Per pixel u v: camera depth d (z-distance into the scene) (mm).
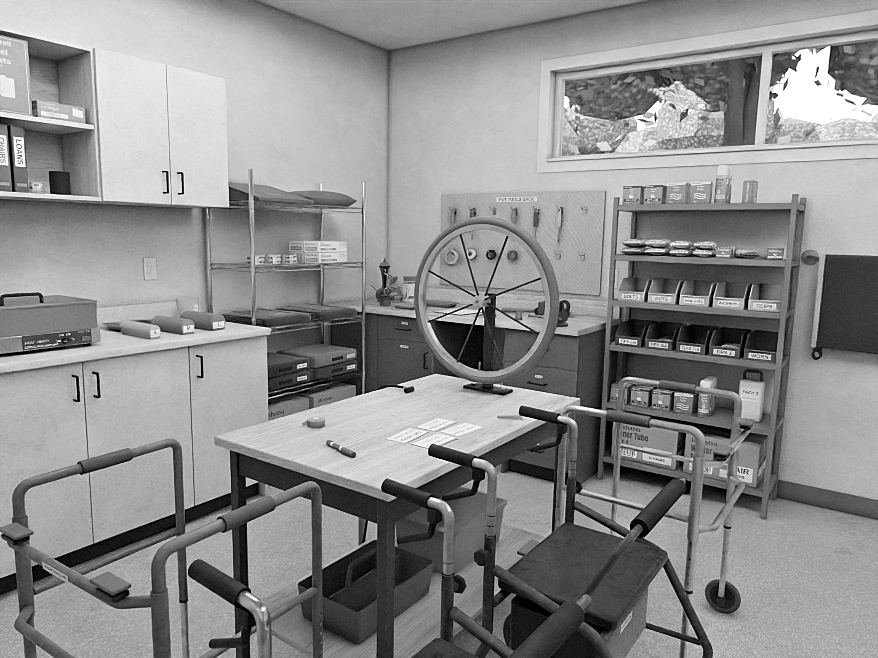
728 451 1880
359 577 2120
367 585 1972
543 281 2191
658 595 2532
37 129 2805
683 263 3675
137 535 2890
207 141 3206
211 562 2722
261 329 3221
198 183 3188
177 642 2190
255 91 3801
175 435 2913
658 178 3704
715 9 3439
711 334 3434
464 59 4356
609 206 3888
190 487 3005
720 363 3285
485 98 4296
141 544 1772
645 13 3648
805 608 2461
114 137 2830
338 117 4369
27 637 1425
